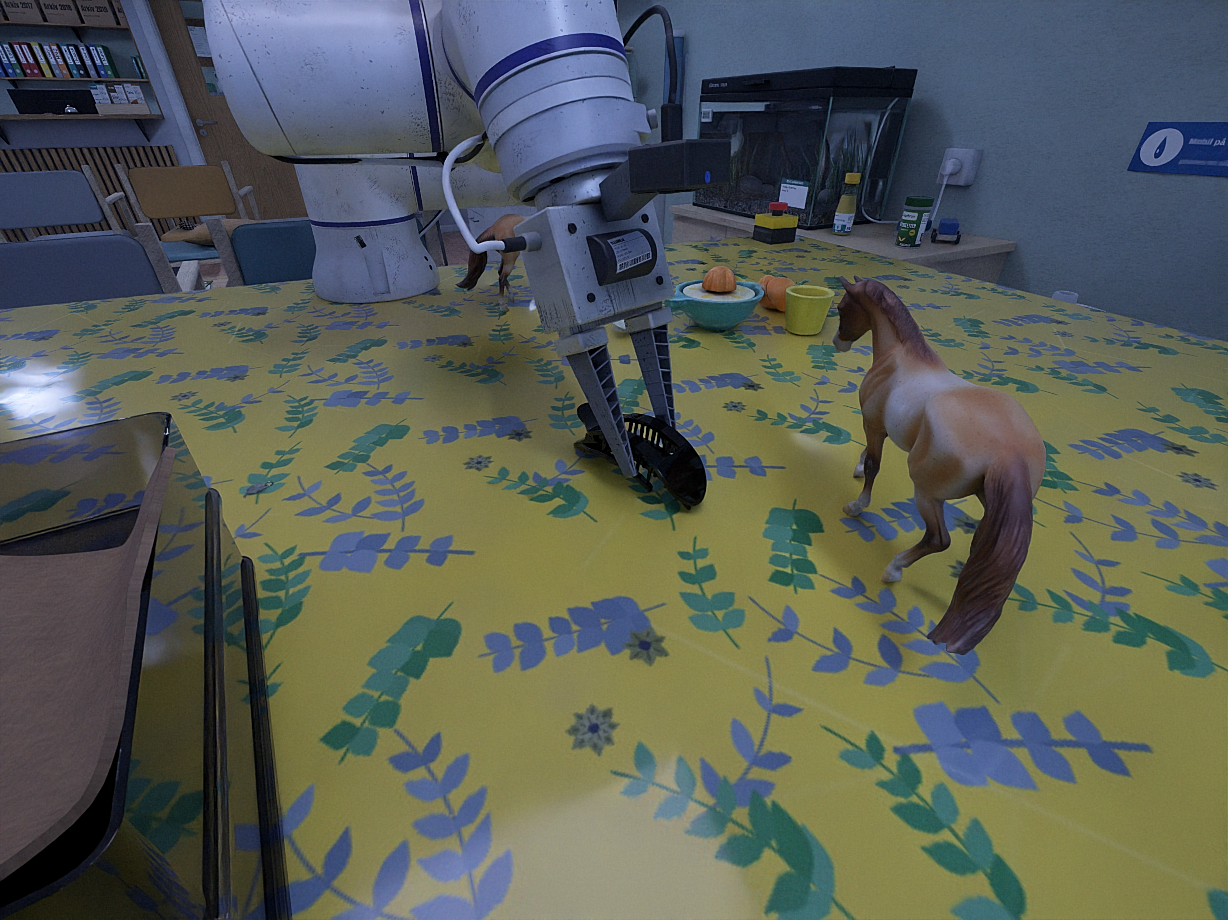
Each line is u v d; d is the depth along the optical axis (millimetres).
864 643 297
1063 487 419
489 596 328
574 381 593
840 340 386
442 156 458
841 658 289
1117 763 241
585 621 311
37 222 2917
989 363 627
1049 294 1372
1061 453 461
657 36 2525
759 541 369
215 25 351
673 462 390
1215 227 1088
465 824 222
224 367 634
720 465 449
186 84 4514
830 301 683
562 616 315
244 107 373
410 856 213
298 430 505
